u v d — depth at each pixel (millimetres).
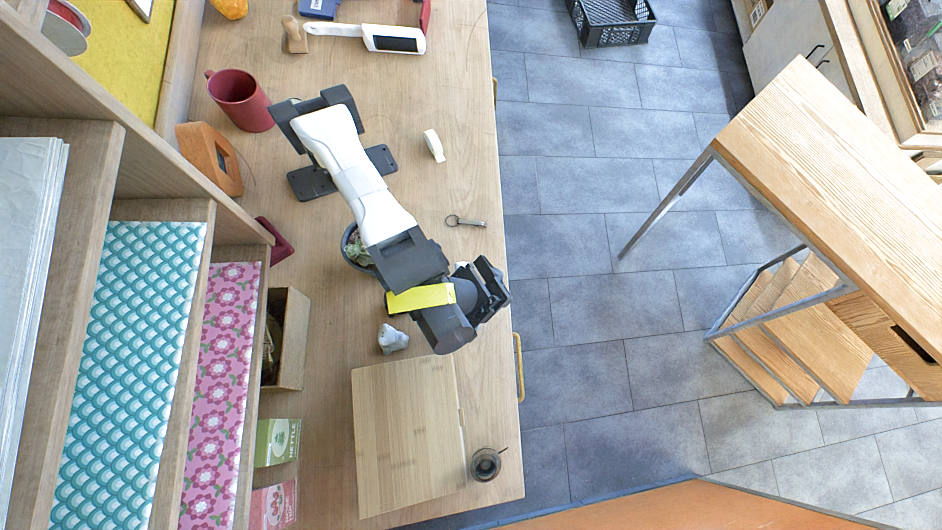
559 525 1430
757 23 2652
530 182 2074
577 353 1885
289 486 747
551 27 2405
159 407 407
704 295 2156
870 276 1204
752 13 2699
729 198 2391
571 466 1738
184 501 494
